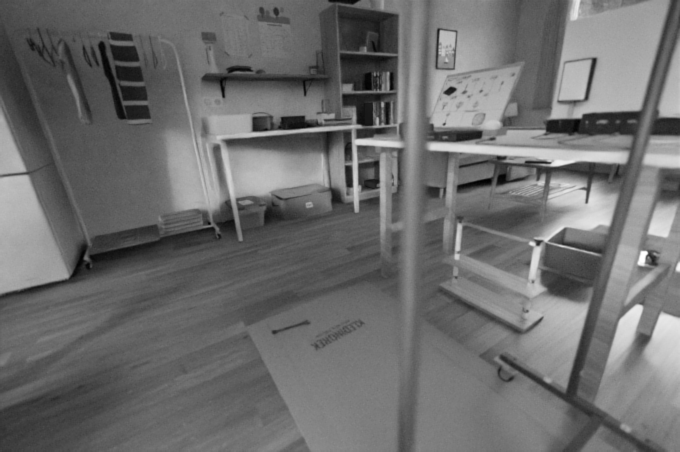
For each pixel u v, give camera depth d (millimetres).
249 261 2028
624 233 776
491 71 1529
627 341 1170
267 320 1411
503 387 1004
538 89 4287
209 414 975
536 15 4176
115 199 2407
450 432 874
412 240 318
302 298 1575
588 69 1148
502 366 1015
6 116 1560
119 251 2322
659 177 697
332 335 1290
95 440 914
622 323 1266
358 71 3220
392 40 3109
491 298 1453
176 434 918
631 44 1071
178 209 2666
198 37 2414
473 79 1604
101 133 2256
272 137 2871
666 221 2281
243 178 2892
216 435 908
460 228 1483
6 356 1285
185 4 2317
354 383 1052
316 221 2735
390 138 1466
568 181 3616
